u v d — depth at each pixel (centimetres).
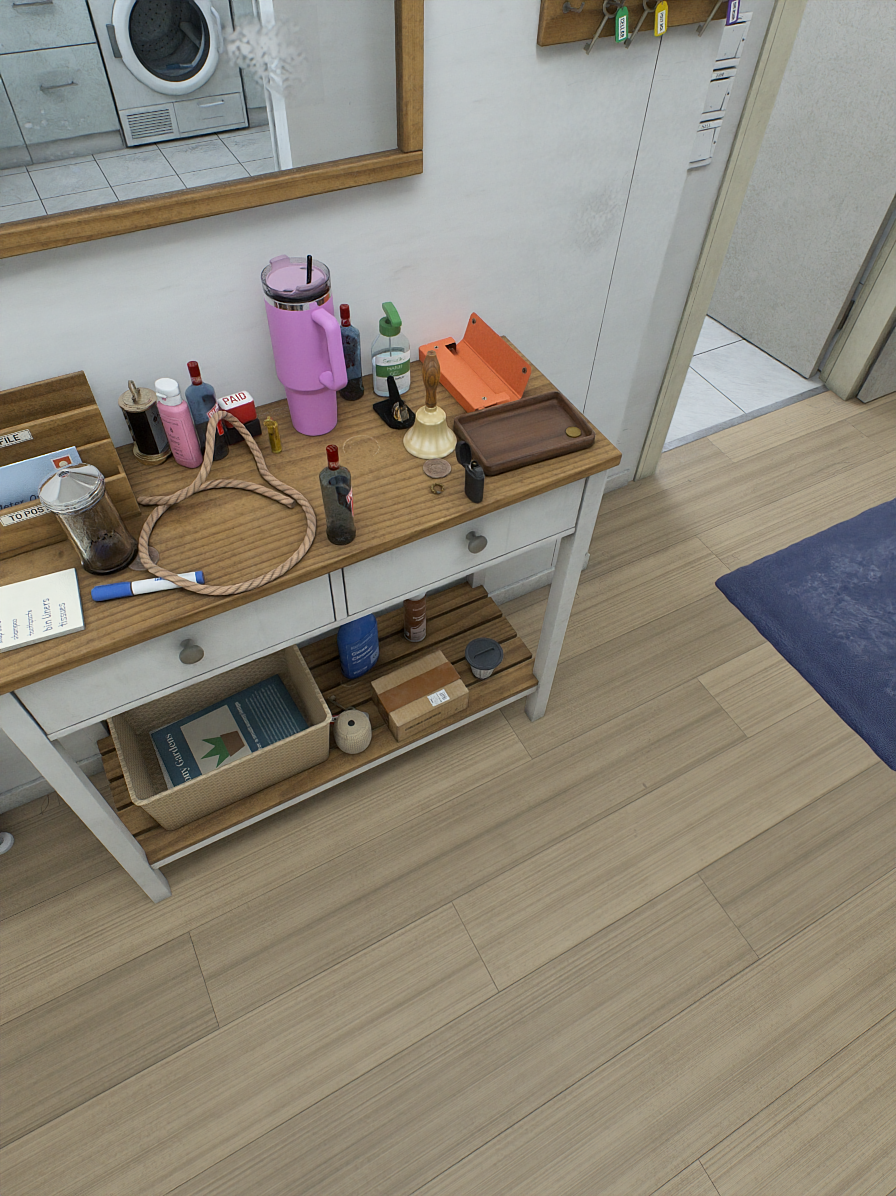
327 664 169.4
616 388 163.7
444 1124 132.1
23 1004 141.4
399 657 171.5
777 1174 129.3
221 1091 134.1
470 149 109.3
